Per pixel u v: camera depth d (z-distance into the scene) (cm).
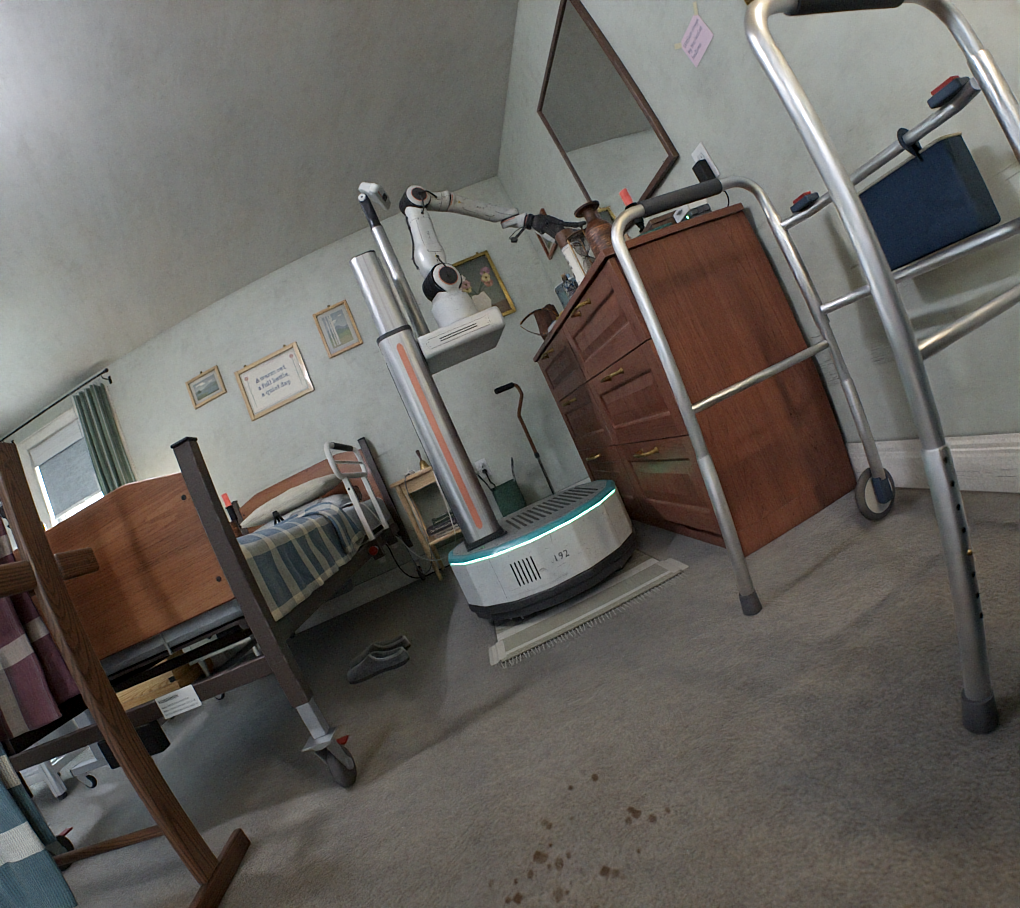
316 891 62.7
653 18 110.9
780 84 38.3
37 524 67.1
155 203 186.4
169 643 94.7
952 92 47.6
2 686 62.2
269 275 301.1
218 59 135.9
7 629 63.2
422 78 194.4
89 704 63.4
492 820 67.6
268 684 203.0
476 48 187.9
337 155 222.6
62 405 288.4
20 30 87.6
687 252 119.1
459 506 157.7
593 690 94.4
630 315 121.1
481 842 63.5
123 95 127.7
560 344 192.6
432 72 193.1
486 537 158.0
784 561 106.6
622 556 149.9
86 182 152.0
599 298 134.9
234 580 90.5
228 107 159.3
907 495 101.7
